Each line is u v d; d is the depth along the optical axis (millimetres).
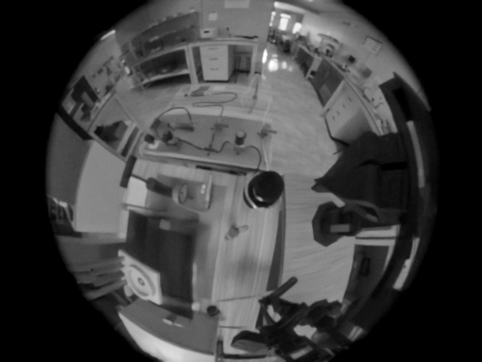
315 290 333
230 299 295
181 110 519
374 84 603
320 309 254
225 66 1454
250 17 749
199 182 427
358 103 803
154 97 1660
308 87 2088
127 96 1755
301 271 372
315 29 1518
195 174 441
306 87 2070
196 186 422
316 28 1429
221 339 188
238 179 448
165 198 396
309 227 436
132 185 397
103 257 98
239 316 266
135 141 1244
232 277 334
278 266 794
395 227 330
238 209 415
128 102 1654
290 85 1992
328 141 1564
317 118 1710
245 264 354
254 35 1063
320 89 1830
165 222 192
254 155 455
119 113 1536
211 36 1010
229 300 290
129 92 1822
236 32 1097
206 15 646
